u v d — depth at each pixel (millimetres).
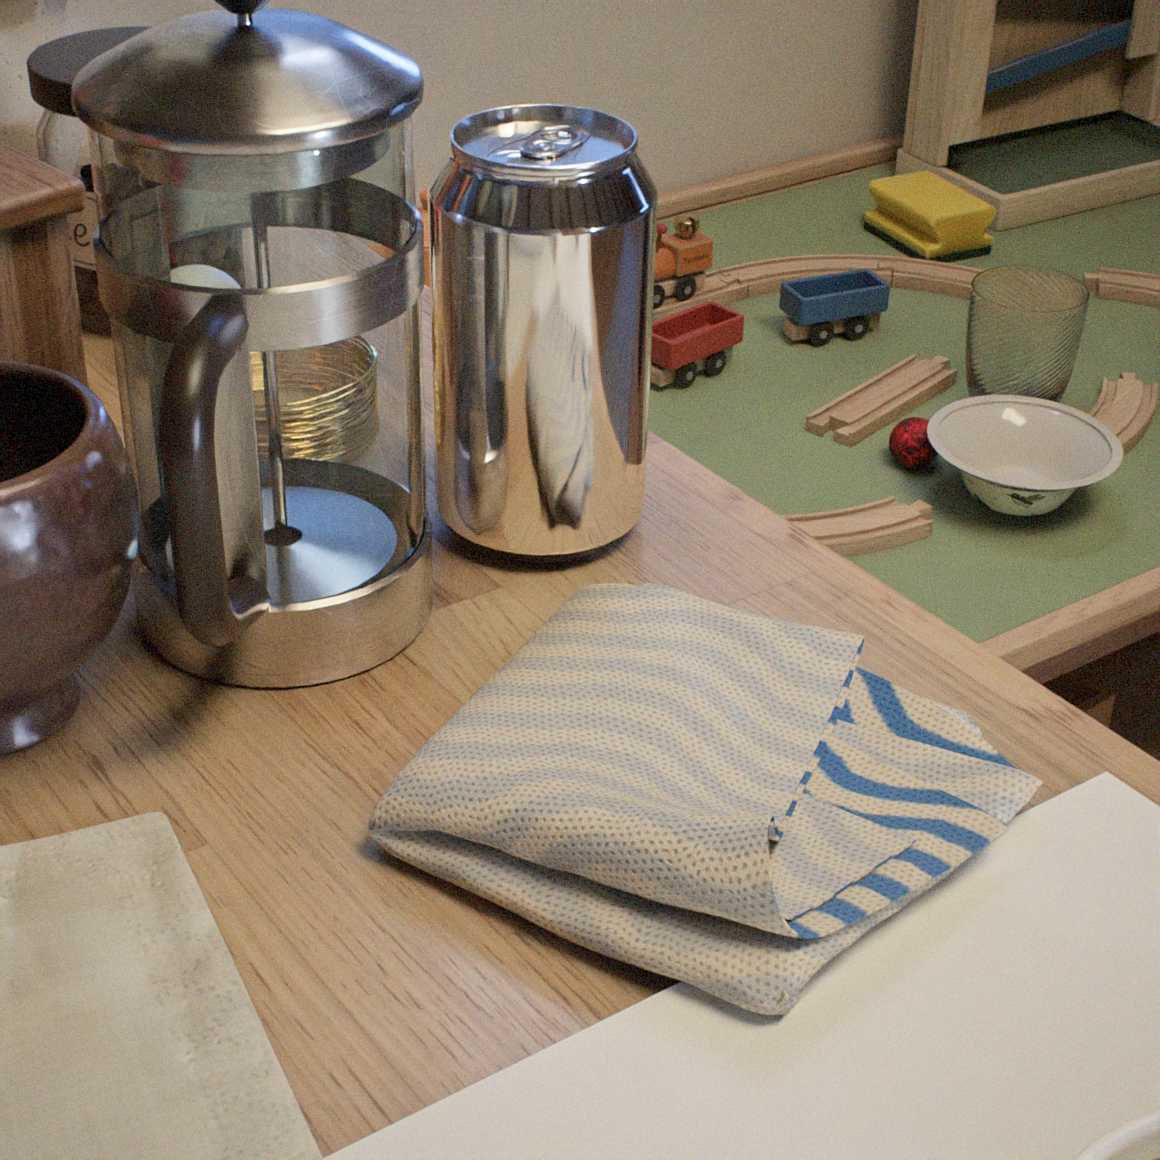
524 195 533
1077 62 1897
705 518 623
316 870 476
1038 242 1745
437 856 467
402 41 1572
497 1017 435
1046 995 438
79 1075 417
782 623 545
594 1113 407
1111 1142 223
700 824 439
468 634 565
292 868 476
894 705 518
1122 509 1340
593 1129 403
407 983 443
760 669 529
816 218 1787
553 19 1646
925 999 437
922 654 559
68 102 681
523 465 572
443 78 1610
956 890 468
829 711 516
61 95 681
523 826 452
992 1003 436
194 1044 425
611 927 443
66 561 473
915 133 1825
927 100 1798
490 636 564
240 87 462
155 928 456
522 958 451
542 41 1650
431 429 672
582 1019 435
